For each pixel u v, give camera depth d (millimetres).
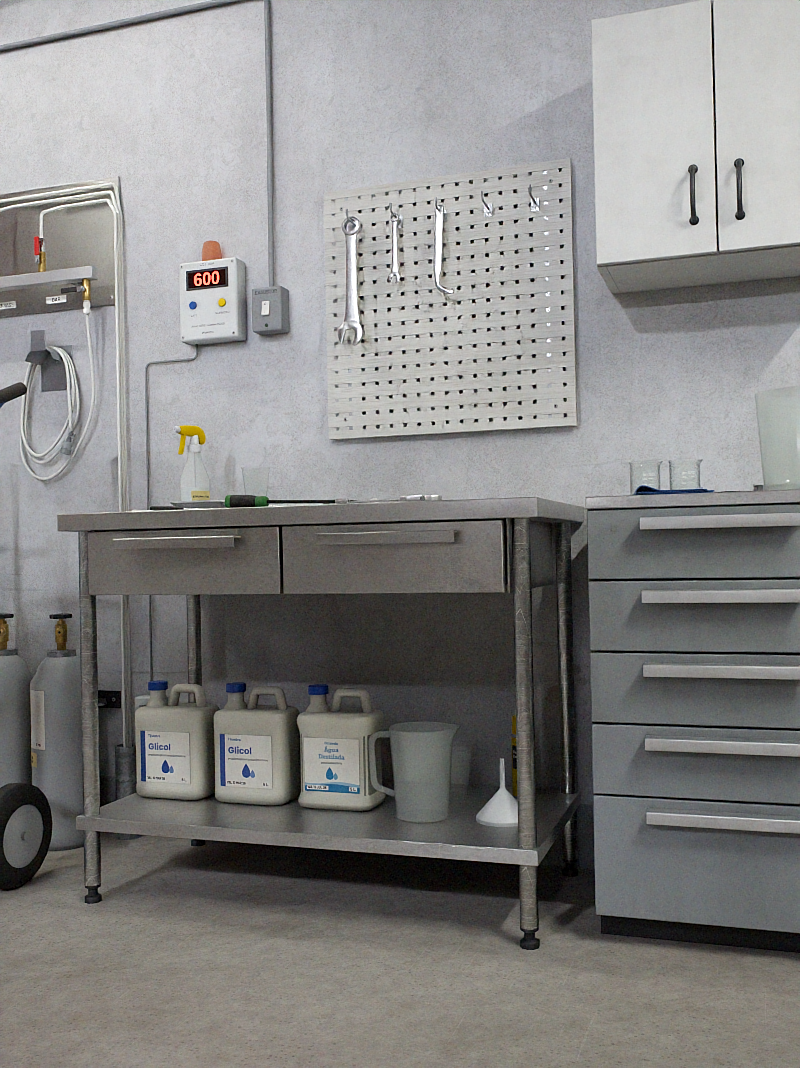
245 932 2201
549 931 2171
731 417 2481
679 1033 1707
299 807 2453
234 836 2278
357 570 2173
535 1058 1633
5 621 2988
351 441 2792
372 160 2775
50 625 3100
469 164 2689
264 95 2877
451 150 2705
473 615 2683
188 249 2953
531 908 2075
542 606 2626
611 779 2077
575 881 2492
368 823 2296
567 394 2574
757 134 2196
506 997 1857
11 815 2496
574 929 2180
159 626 2980
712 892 2015
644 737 2057
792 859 1969
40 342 3009
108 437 3036
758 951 2042
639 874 2059
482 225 2645
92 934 2208
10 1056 1675
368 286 2744
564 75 2611
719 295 2490
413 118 2738
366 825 2280
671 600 2008
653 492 2109
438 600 2713
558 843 2611
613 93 2293
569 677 2534
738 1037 1689
